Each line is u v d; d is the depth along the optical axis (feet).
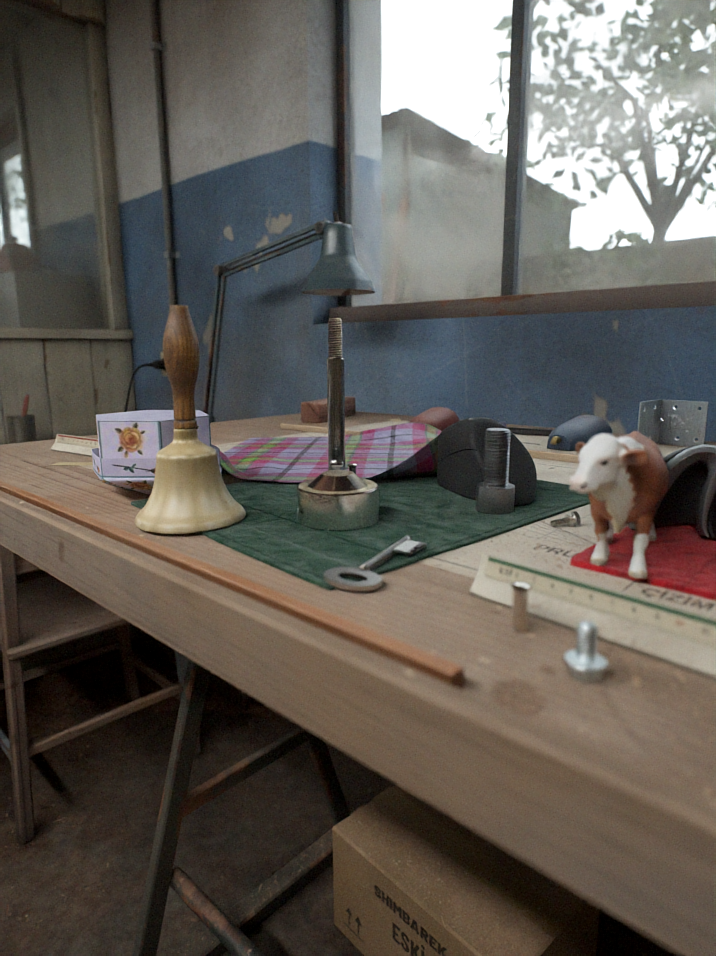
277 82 4.732
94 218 7.021
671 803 0.530
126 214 6.533
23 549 1.574
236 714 5.919
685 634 0.847
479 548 1.344
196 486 1.477
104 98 6.363
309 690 0.846
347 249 3.907
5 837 4.439
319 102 4.623
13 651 4.098
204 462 1.490
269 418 3.927
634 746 0.676
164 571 1.091
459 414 4.055
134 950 3.210
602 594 0.935
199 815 4.637
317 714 0.842
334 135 4.771
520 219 3.943
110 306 6.736
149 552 1.268
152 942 3.227
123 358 6.825
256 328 5.347
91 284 7.027
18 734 4.234
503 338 3.756
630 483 1.072
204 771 5.121
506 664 0.853
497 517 1.563
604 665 0.799
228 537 1.416
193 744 3.251
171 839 3.229
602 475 1.042
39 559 1.504
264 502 1.733
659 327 3.149
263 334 5.295
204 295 5.796
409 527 1.481
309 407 3.644
